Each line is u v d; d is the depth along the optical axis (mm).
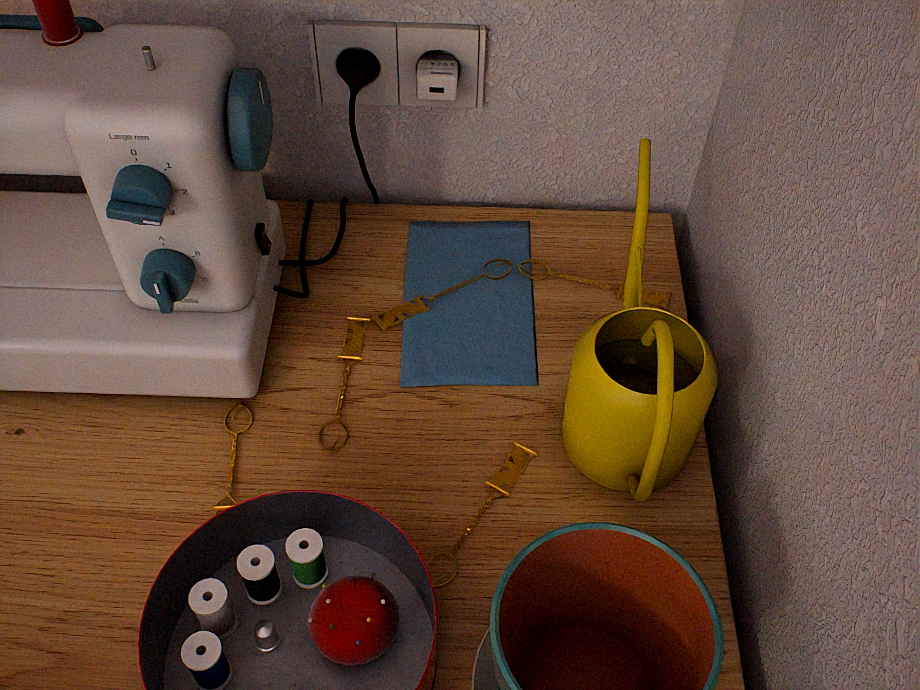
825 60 610
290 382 821
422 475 767
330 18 822
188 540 654
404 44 830
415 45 831
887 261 511
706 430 876
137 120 621
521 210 957
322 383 821
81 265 799
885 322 511
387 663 668
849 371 556
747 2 790
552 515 747
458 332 855
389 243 925
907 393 483
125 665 668
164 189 644
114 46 662
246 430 788
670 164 938
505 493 755
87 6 820
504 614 601
